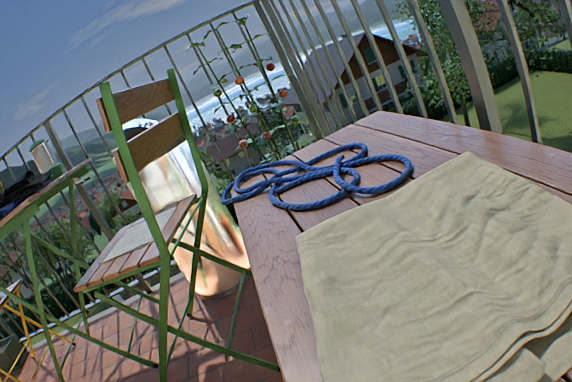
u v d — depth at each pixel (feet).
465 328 0.628
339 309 0.851
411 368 0.616
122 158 2.033
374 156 1.709
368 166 1.711
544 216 0.760
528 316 0.553
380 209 1.205
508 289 0.655
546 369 0.443
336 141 2.314
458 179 1.137
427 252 0.894
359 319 0.808
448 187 1.094
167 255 2.308
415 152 1.603
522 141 1.197
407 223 1.087
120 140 1.986
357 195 1.491
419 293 0.803
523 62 1.190
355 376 0.664
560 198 0.750
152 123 3.758
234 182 2.427
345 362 0.717
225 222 4.301
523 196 0.870
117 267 2.562
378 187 1.400
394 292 0.849
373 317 0.799
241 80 3.713
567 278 0.523
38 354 4.895
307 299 1.032
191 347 3.650
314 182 1.843
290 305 1.041
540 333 0.497
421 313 0.744
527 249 0.666
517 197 0.888
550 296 0.539
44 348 5.028
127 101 2.209
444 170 1.205
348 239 1.149
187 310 4.173
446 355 0.605
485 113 1.610
